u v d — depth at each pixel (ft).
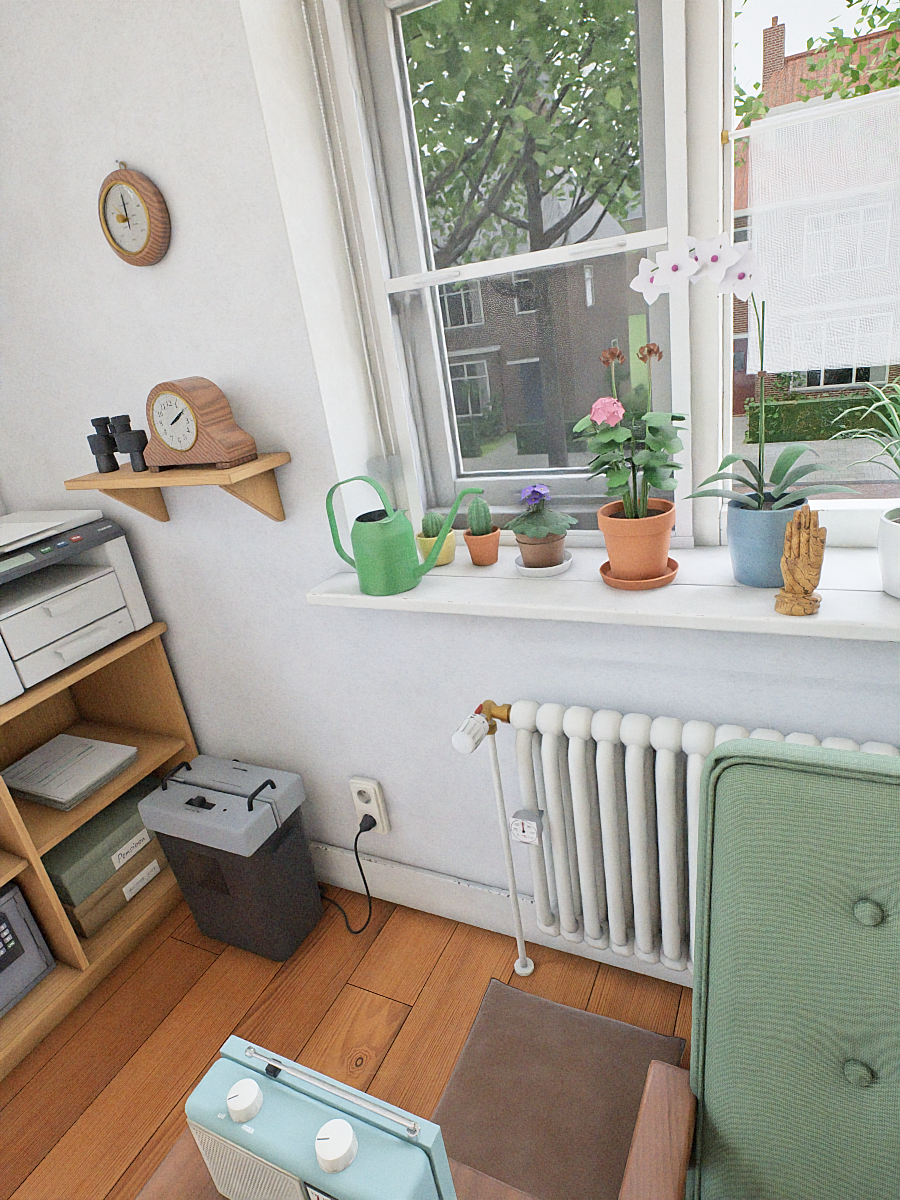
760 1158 2.315
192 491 5.036
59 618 4.930
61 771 5.709
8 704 4.673
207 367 4.527
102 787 5.597
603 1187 3.524
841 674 3.546
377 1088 4.456
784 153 3.312
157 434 4.331
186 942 5.790
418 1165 1.844
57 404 5.291
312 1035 4.859
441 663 4.665
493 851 5.168
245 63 3.625
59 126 4.281
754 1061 2.308
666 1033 4.517
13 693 4.680
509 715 4.182
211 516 5.054
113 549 5.302
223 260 4.155
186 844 5.270
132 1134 4.410
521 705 4.121
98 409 5.120
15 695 4.695
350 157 4.138
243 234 4.027
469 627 4.445
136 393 4.891
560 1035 4.268
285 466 4.573
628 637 3.985
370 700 5.097
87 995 5.440
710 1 3.194
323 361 4.230
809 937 2.185
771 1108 2.288
